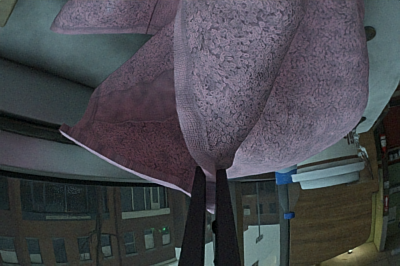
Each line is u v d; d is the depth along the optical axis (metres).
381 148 2.812
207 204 0.101
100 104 0.152
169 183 0.107
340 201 0.843
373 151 0.788
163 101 0.131
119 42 0.164
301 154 0.152
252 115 0.081
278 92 0.118
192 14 0.071
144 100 0.140
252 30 0.059
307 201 0.937
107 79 0.157
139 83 0.140
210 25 0.067
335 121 0.123
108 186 0.340
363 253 2.679
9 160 0.157
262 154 0.134
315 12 0.087
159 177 0.106
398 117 2.697
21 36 0.124
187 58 0.080
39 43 0.141
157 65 0.127
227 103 0.078
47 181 0.250
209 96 0.080
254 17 0.056
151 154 0.128
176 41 0.082
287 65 0.112
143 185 0.399
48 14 0.113
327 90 0.110
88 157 0.240
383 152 2.776
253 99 0.076
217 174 0.098
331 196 0.875
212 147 0.088
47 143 0.199
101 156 0.101
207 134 0.087
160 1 0.108
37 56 0.157
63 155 0.213
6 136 0.157
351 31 0.085
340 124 0.126
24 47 0.138
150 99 0.138
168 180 0.107
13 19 0.102
